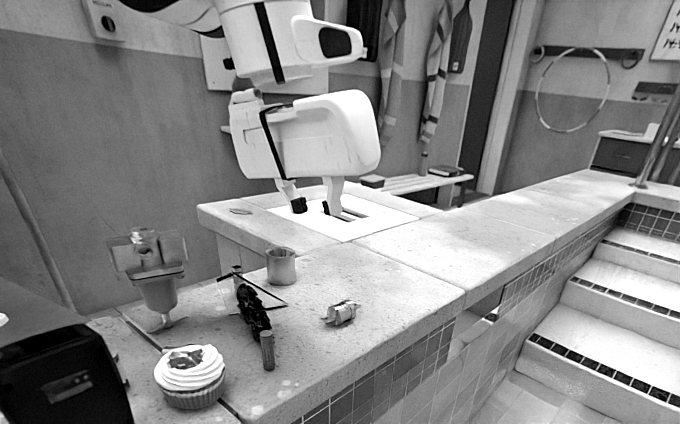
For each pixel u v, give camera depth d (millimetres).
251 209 958
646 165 1624
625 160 3680
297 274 696
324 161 426
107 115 1753
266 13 362
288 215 951
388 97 2822
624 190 1598
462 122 3819
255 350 507
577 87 4145
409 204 1127
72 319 742
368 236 885
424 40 2997
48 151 1661
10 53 1494
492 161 4777
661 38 3634
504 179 4969
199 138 2067
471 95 4616
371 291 670
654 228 1653
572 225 1118
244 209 946
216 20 438
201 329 533
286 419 461
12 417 300
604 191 1546
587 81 4076
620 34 3799
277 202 1024
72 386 323
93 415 347
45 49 1550
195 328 534
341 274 713
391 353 591
